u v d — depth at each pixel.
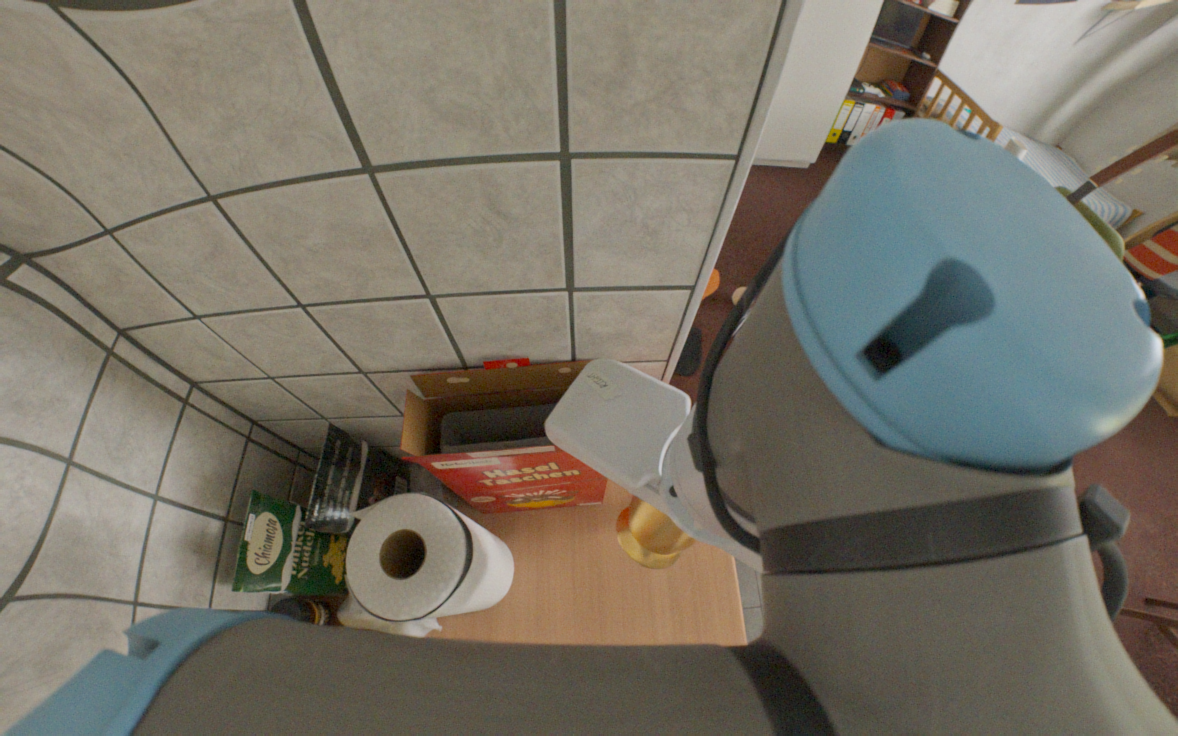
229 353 0.318
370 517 0.333
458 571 0.316
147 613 0.271
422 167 0.189
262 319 0.282
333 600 0.524
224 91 0.135
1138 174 1.919
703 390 0.114
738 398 0.091
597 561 0.554
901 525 0.051
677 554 0.346
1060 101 2.032
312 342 0.314
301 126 0.160
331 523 0.420
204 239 0.207
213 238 0.208
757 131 0.175
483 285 0.269
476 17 0.130
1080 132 2.161
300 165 0.178
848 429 0.059
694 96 0.162
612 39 0.141
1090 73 1.880
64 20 0.100
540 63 0.149
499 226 0.225
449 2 0.124
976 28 1.739
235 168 0.171
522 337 0.326
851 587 0.053
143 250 0.204
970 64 1.972
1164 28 1.750
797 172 2.412
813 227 0.059
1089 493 0.051
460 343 0.329
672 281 0.273
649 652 0.061
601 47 0.144
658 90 0.160
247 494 0.431
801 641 0.058
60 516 0.202
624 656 0.060
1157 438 1.556
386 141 0.173
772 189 2.316
